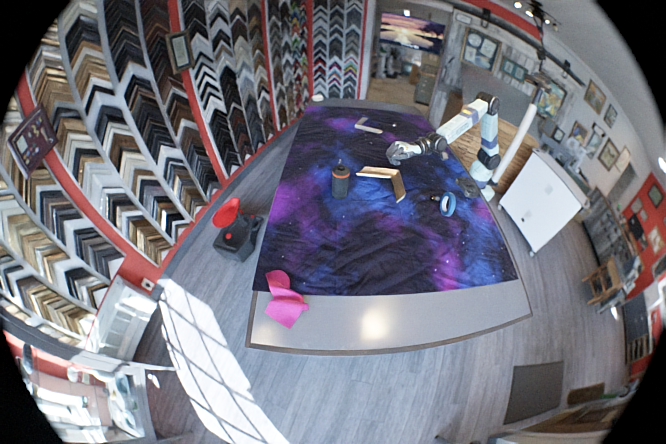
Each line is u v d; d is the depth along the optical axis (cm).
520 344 99.9
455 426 70.1
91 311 53.2
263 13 118.5
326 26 193.7
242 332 116.8
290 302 49.7
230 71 127.7
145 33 39.7
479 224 71.0
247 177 217.2
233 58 124.0
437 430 71.1
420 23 144.5
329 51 225.8
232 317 122.7
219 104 137.8
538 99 50.0
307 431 77.1
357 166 90.4
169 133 100.7
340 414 85.8
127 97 56.2
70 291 37.7
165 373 84.9
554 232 119.6
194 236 160.0
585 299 104.2
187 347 102.7
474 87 156.0
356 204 75.1
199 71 99.0
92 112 37.6
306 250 62.4
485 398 79.0
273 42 155.7
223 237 146.1
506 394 75.3
